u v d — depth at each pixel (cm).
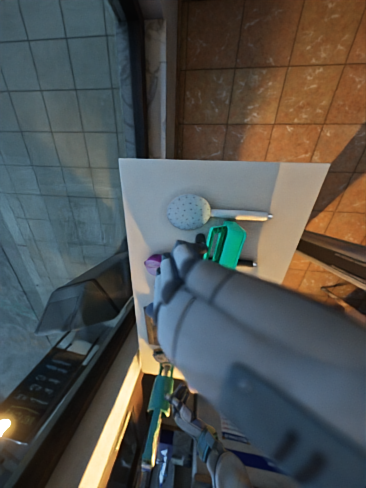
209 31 81.8
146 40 61.0
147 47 61.8
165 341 6.4
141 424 88.9
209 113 96.1
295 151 98.6
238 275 5.3
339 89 84.6
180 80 91.4
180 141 104.2
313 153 97.9
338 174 100.7
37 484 32.9
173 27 71.8
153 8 55.3
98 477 43.6
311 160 99.5
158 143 75.3
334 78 83.2
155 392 51.0
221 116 95.9
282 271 39.0
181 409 41.0
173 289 6.7
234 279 5.1
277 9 75.9
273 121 93.8
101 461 44.5
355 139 92.5
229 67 86.5
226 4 77.3
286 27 77.9
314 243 80.3
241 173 31.0
